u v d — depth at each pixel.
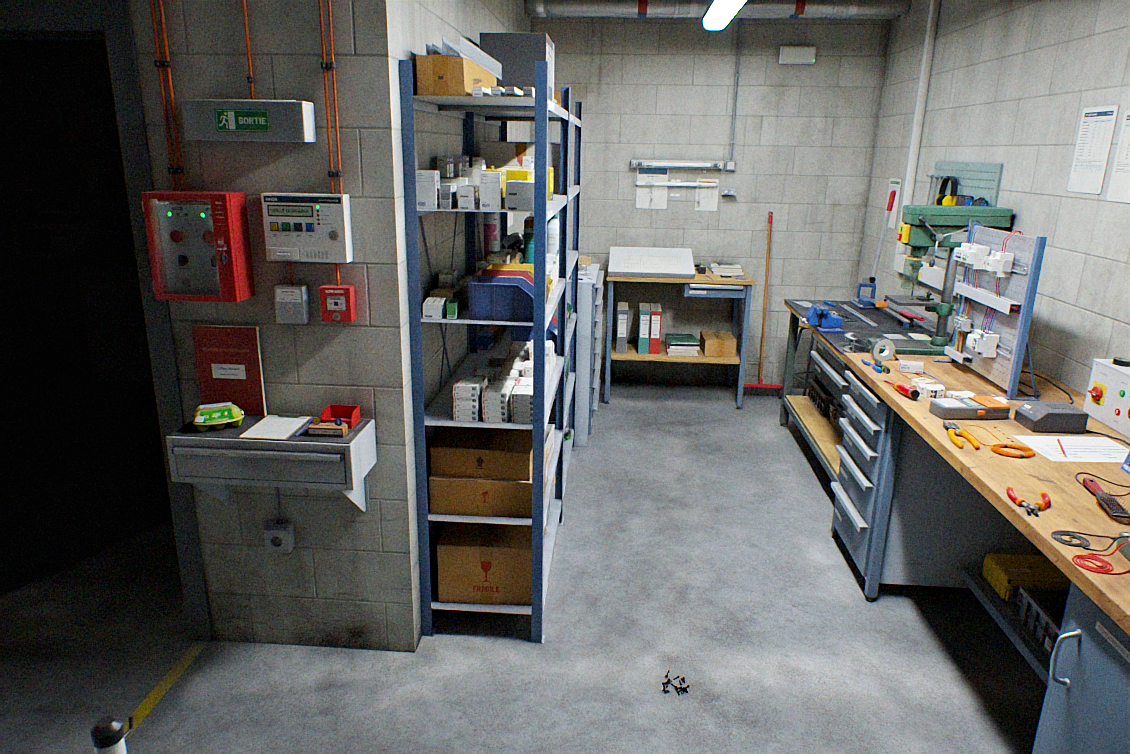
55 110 5.893
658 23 5.399
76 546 3.516
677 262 5.479
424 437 2.681
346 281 2.442
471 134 3.344
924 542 3.126
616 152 5.665
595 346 4.809
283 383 2.557
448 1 2.956
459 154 3.258
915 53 4.795
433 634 2.917
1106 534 1.841
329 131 2.296
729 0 3.788
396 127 2.345
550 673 2.718
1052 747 1.806
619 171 5.701
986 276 3.055
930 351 3.638
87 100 5.853
